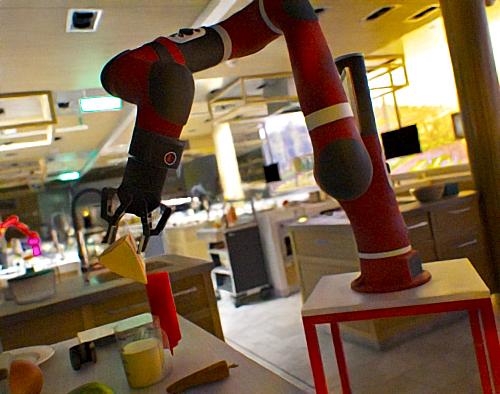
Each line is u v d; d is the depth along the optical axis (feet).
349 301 3.764
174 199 54.754
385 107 23.774
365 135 3.963
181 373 3.117
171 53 3.158
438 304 3.471
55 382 3.428
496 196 11.477
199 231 18.235
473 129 11.608
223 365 2.861
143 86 2.688
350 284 4.179
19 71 11.784
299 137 31.529
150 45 3.144
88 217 49.106
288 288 17.310
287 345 12.014
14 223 21.325
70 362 3.630
